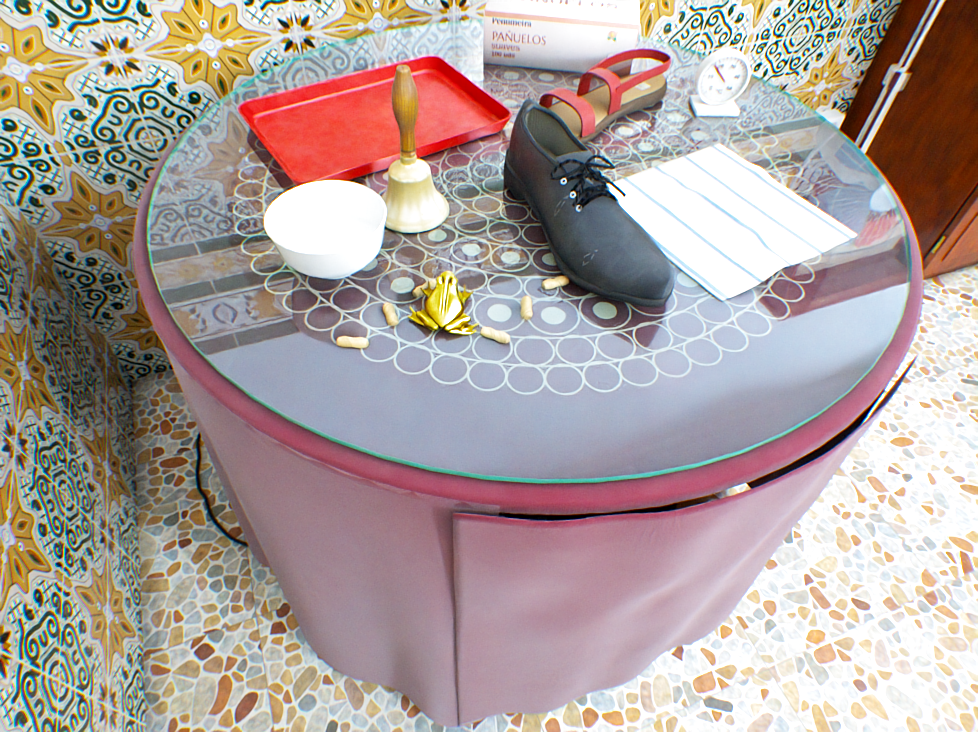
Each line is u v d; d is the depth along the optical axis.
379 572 0.638
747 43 1.420
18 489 0.833
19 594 0.767
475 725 1.031
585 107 0.782
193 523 1.244
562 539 0.501
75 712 0.817
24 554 0.803
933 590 1.199
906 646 1.131
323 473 0.519
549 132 0.724
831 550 1.245
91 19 0.943
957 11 1.384
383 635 0.811
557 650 0.736
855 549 1.248
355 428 0.521
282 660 1.086
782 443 0.524
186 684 1.058
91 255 1.212
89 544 0.998
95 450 1.130
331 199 0.643
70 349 1.147
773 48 1.457
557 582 0.573
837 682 1.089
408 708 1.044
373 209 0.630
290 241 0.628
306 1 1.031
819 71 1.563
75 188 1.111
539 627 0.673
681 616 0.763
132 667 1.027
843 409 0.549
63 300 1.181
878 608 1.173
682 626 0.832
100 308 1.303
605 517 0.486
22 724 0.702
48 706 0.761
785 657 1.113
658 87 0.869
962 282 1.776
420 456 0.506
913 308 0.635
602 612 0.638
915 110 1.529
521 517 1.103
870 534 1.270
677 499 0.498
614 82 0.808
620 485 0.494
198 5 0.980
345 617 0.808
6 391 0.875
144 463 1.328
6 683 0.694
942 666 1.110
